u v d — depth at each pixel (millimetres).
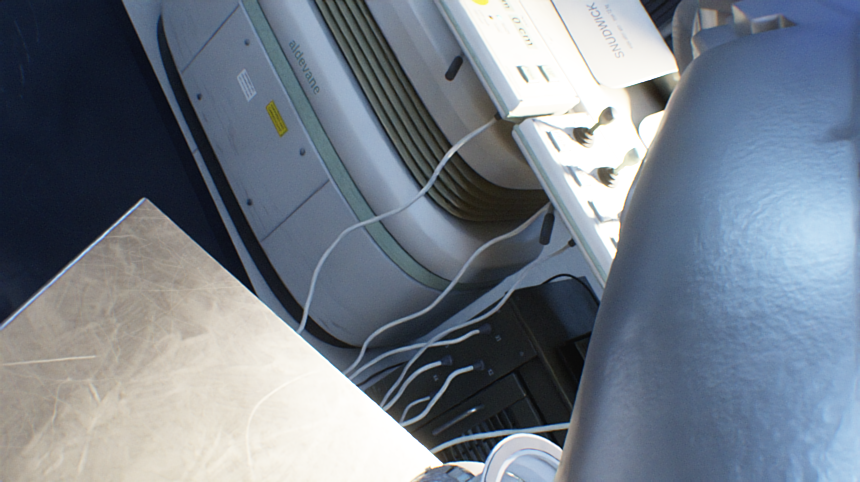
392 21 1550
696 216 53
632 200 63
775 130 57
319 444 476
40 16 1747
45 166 1550
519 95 1218
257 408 460
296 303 1776
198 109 1846
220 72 1800
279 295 1787
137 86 1835
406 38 1532
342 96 1616
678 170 59
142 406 412
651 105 1610
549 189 1187
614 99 1471
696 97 69
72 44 1768
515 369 1590
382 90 1609
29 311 397
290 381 487
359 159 1600
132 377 417
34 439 366
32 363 385
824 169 51
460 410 1653
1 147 1506
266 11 1713
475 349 1628
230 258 1754
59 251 1473
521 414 1574
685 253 51
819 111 57
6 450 356
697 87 71
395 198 1577
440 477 423
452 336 1657
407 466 515
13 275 1387
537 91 1249
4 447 356
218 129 1812
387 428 521
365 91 1618
